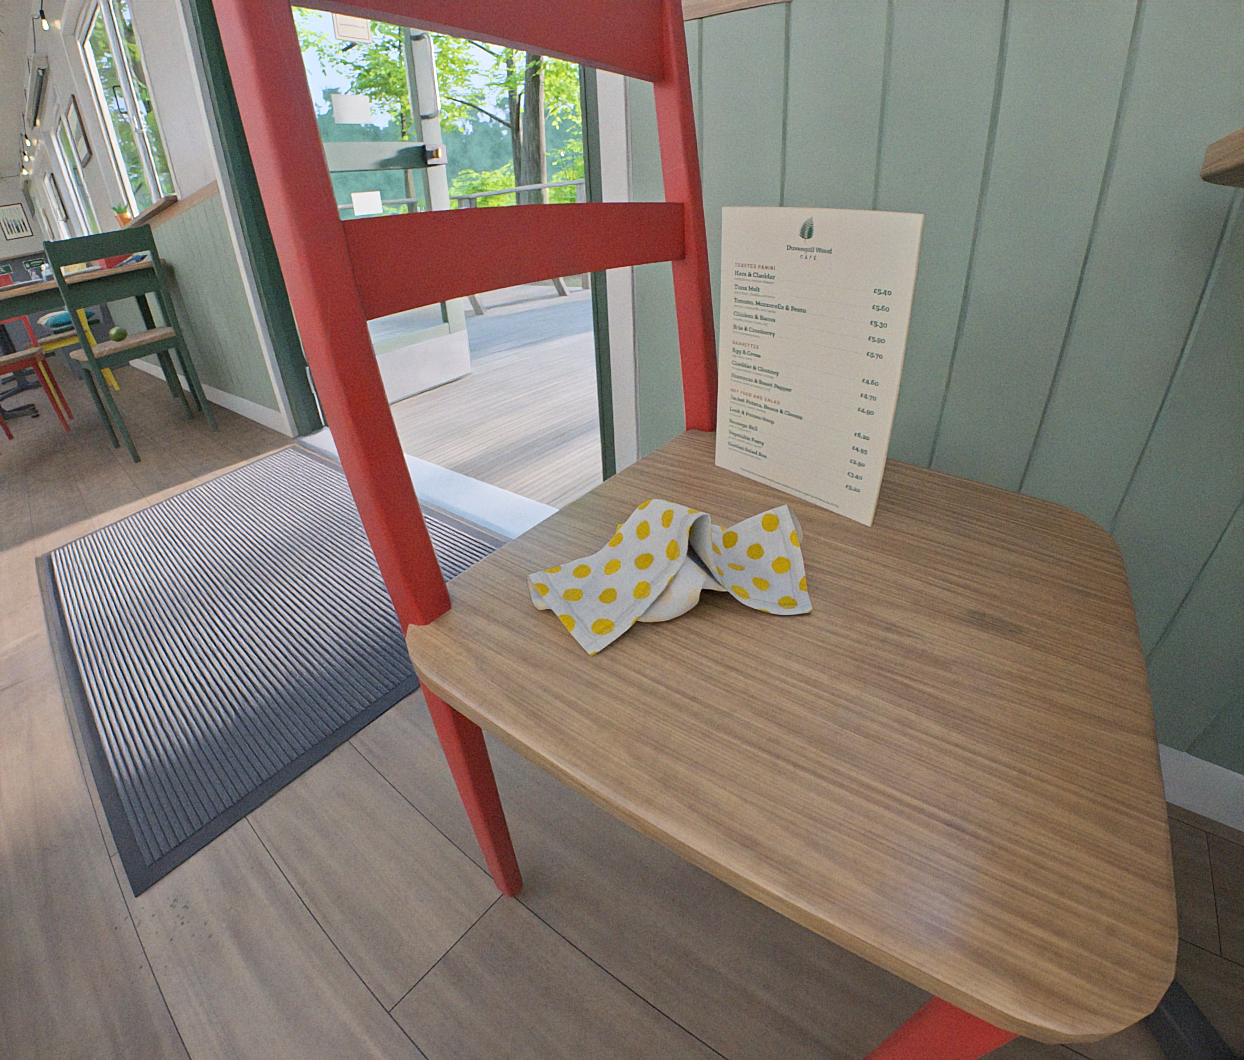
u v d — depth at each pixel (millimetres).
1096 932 146
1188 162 342
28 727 750
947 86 428
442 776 716
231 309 1801
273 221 208
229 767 706
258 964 489
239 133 1374
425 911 555
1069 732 218
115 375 3648
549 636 297
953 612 296
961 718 233
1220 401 404
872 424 346
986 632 280
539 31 289
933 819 192
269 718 792
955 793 200
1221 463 423
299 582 1108
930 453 621
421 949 518
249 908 541
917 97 449
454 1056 430
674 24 364
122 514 1455
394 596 308
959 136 445
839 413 362
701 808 206
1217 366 395
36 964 453
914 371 589
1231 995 389
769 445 419
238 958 492
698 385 518
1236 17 273
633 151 660
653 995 480
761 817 201
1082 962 139
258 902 548
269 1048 421
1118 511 510
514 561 359
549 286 5353
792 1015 454
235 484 1573
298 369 1816
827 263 321
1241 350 376
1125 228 397
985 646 271
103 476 1749
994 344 520
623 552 324
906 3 409
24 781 659
